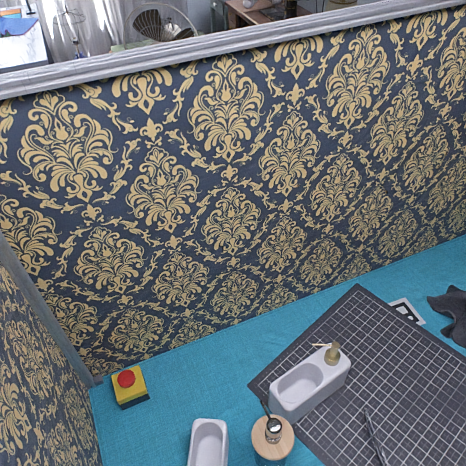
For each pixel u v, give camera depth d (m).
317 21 0.590
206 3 3.732
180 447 0.898
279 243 0.944
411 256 1.260
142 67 0.532
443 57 0.764
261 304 1.094
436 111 0.859
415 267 1.230
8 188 0.588
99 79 0.521
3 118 0.523
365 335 1.073
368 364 1.018
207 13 3.794
